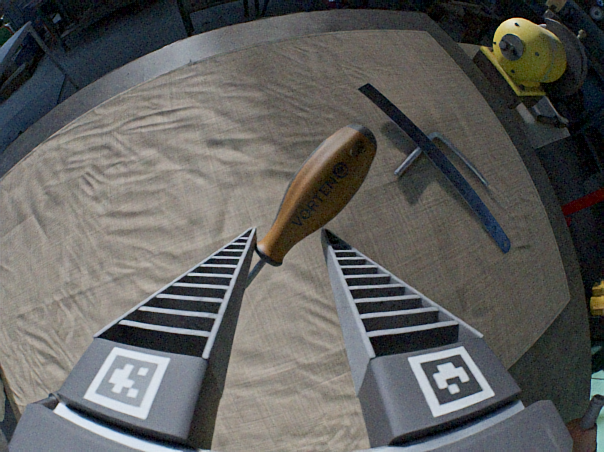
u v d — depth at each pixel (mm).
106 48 1606
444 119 325
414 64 355
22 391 168
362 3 1819
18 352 187
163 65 328
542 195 311
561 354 240
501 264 272
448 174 291
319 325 244
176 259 252
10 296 209
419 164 299
